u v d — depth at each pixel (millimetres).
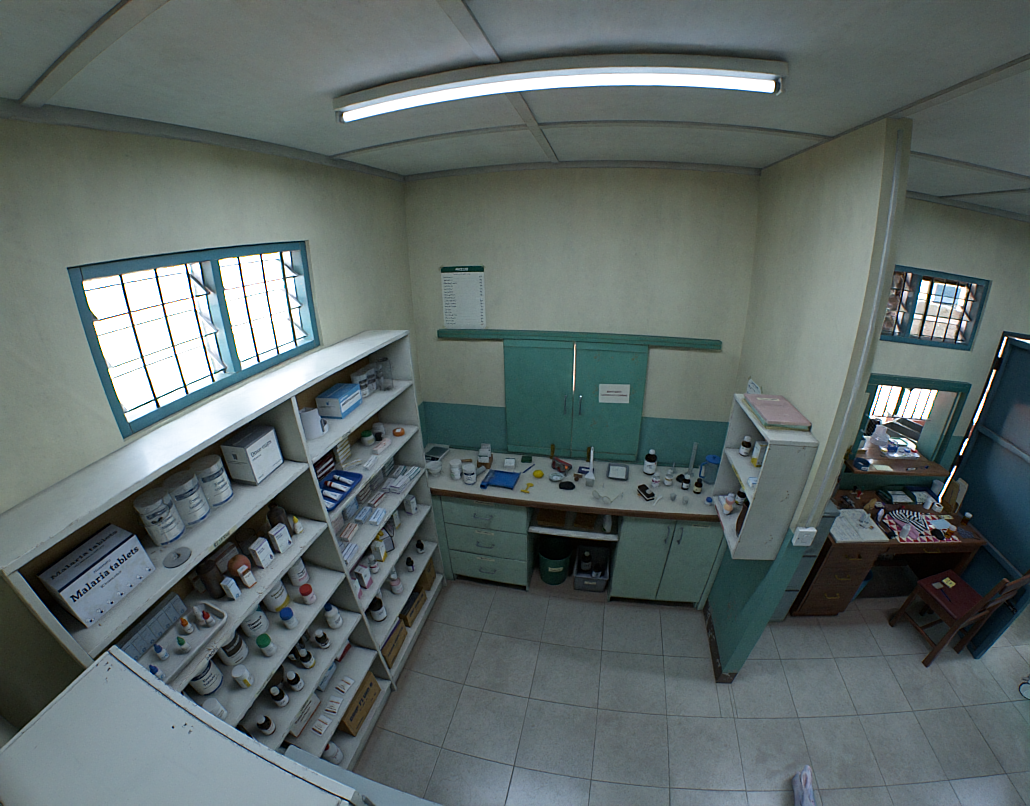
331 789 339
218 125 920
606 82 771
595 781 1462
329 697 1491
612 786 1431
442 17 590
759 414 1457
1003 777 947
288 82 765
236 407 1075
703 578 2279
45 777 256
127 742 329
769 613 1589
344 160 1646
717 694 1814
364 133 1294
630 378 2411
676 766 1479
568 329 2418
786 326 1596
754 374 1986
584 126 1322
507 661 2156
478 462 2635
